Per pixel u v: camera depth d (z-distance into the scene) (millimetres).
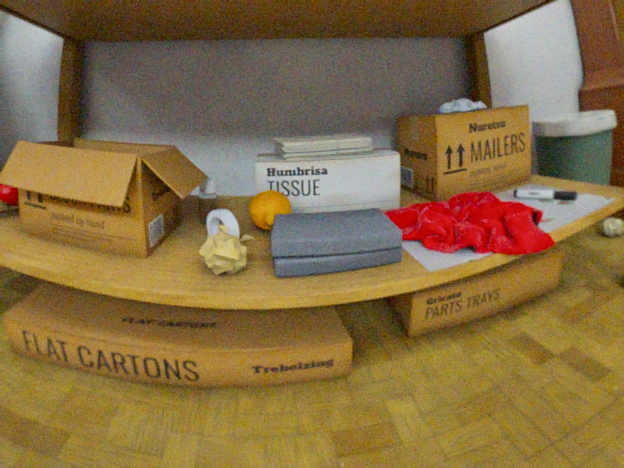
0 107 843
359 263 337
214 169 849
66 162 371
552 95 936
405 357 313
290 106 896
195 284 304
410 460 138
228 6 621
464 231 347
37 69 880
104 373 256
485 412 172
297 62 924
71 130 778
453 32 857
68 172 358
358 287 292
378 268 333
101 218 371
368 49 941
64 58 815
